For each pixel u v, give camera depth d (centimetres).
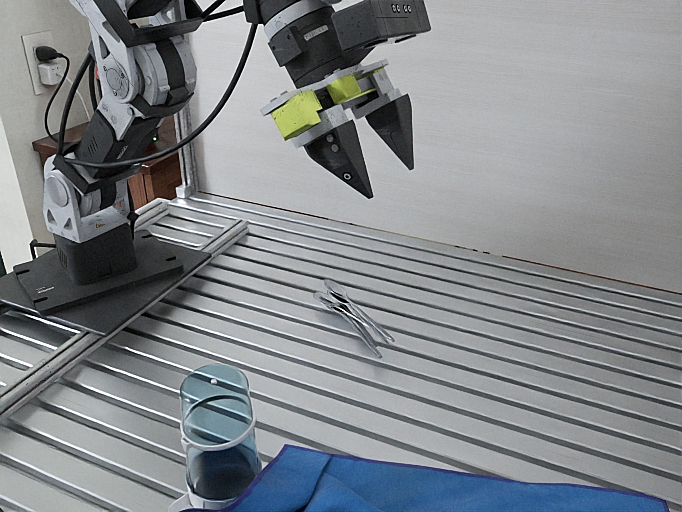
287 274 86.5
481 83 82.1
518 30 77.4
